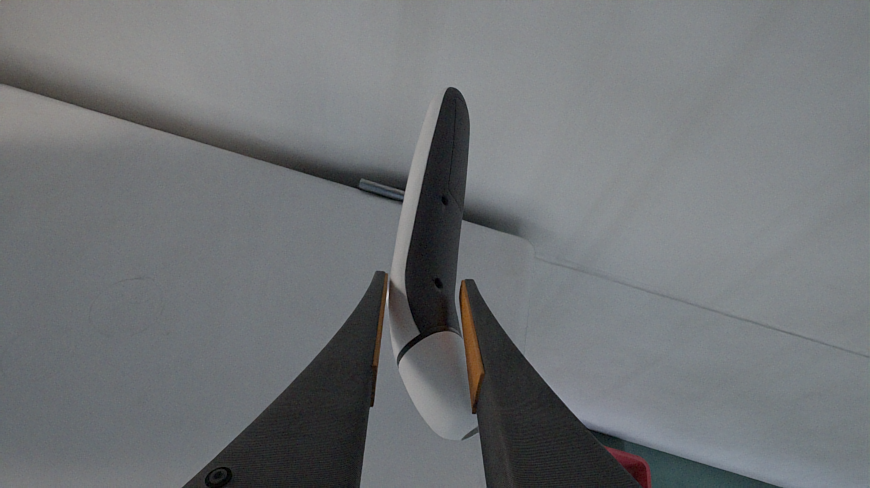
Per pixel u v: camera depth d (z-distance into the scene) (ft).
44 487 1.023
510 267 1.617
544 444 0.319
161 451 1.103
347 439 0.304
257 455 0.284
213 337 1.289
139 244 1.422
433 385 0.470
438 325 0.499
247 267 1.439
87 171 1.552
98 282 1.327
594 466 0.306
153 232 1.456
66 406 1.125
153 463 1.085
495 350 0.417
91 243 1.396
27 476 1.030
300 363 1.287
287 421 0.312
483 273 1.581
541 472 0.296
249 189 1.625
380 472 1.157
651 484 3.198
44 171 1.523
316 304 1.403
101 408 1.136
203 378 1.219
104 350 1.218
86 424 1.110
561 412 0.351
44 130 1.626
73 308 1.270
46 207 1.444
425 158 0.599
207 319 1.317
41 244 1.367
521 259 1.647
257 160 1.724
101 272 1.346
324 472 0.278
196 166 1.646
